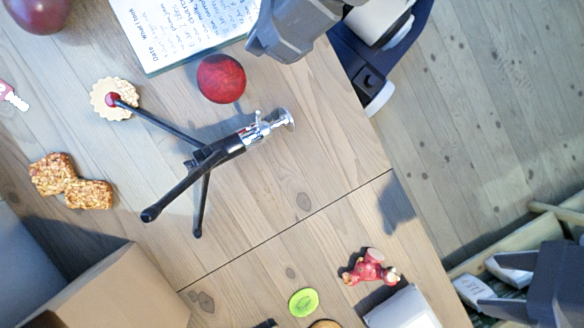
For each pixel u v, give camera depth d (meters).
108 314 0.328
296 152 0.470
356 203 0.492
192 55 0.432
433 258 0.521
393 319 0.457
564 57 1.486
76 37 0.414
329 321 0.502
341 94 0.469
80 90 0.422
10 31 0.404
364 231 0.499
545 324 0.277
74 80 0.420
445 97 1.432
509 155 1.509
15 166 0.423
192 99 0.442
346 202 0.490
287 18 0.257
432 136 1.447
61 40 0.413
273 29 0.259
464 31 1.407
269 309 0.494
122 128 0.435
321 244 0.493
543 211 1.462
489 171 1.505
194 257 0.469
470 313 1.278
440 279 0.527
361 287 0.510
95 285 0.334
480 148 1.485
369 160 0.487
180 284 0.471
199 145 0.402
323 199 0.484
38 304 0.393
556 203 1.574
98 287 0.336
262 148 0.463
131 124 0.436
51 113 0.421
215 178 0.459
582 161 1.565
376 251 0.495
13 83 0.411
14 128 0.418
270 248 0.483
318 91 0.464
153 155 0.445
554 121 1.519
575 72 1.502
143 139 0.440
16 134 0.419
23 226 0.433
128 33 0.412
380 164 0.490
